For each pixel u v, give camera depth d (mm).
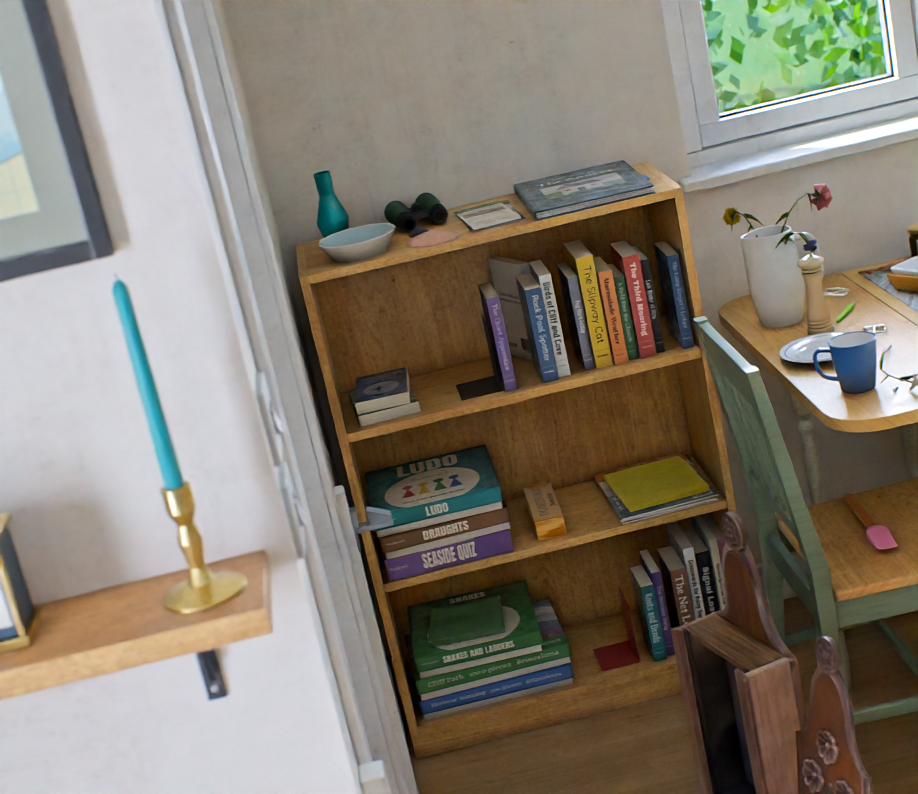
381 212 3726
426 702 3721
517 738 3744
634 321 3543
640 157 3754
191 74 1873
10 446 1831
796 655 3824
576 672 3799
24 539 1862
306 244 3690
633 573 3786
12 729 1925
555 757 3635
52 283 1786
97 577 1884
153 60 1733
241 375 1837
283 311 2870
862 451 4014
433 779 3657
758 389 2944
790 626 3957
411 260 3423
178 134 1757
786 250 3522
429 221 3643
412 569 3622
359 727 2122
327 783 1988
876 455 4021
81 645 1752
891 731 3453
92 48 1723
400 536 3592
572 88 3694
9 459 1835
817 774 2843
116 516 1866
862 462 4022
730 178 3739
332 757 1979
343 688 2104
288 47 3603
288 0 3576
